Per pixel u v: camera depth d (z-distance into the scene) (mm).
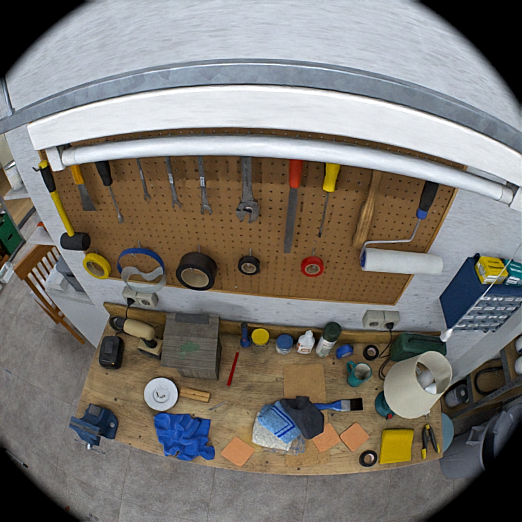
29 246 2901
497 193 237
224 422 941
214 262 804
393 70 396
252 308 1077
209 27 381
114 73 454
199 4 339
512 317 897
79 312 1437
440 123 188
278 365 1104
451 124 185
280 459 837
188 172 629
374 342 1140
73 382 1809
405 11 284
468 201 581
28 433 1401
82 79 455
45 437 1425
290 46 403
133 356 1115
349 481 1360
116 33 376
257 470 808
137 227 786
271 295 953
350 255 771
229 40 403
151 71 196
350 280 852
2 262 2527
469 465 960
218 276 914
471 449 1012
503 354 1026
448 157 211
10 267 2521
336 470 789
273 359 1122
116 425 884
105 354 1058
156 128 235
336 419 934
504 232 619
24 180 693
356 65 409
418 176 254
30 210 3481
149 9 340
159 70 195
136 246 851
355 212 658
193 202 697
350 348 1082
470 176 239
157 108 218
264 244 781
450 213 625
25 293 2387
